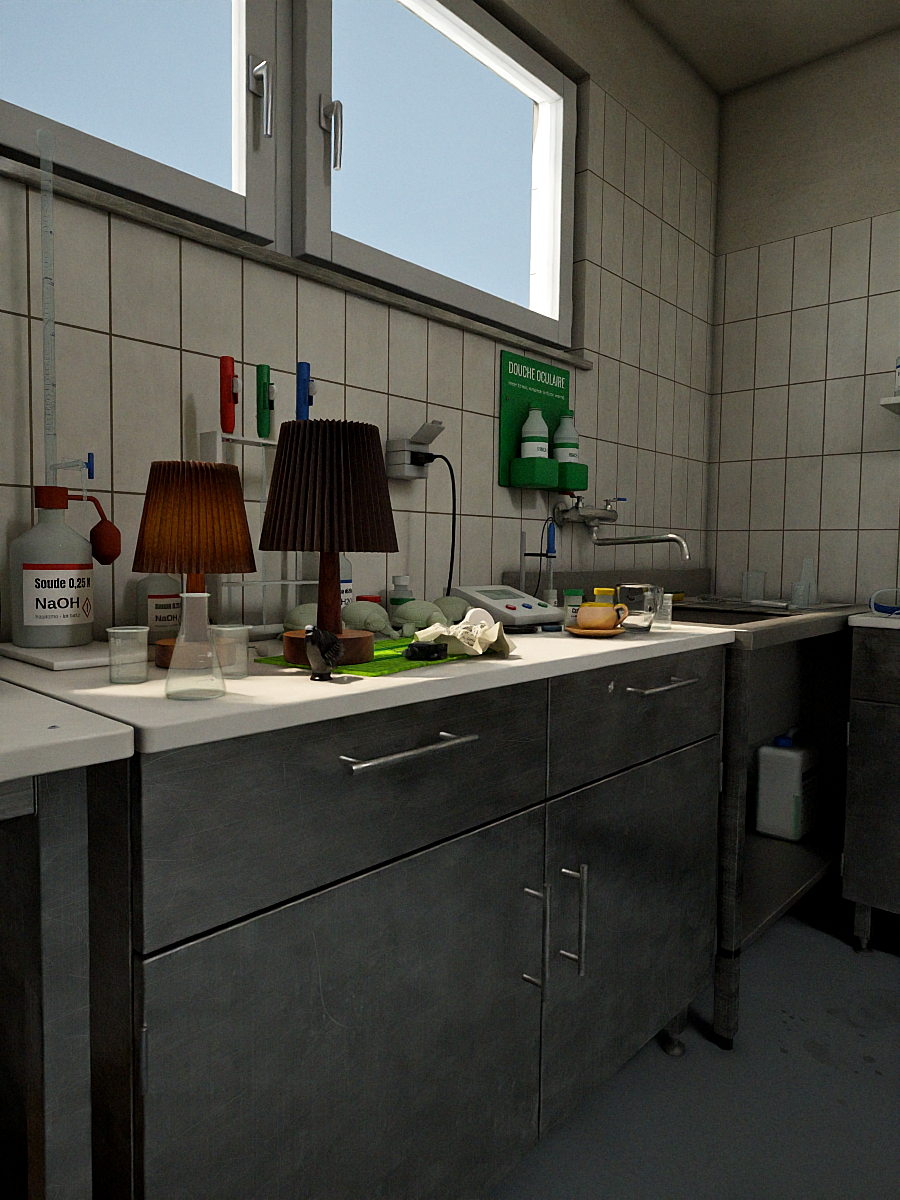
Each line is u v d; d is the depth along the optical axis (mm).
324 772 837
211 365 1369
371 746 886
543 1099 1182
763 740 1894
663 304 2563
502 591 1700
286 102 1538
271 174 1463
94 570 1236
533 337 2109
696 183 2695
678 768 1468
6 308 1125
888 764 1958
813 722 2654
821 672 2631
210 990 746
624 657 1253
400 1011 941
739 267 2775
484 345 1908
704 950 1597
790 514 2683
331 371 1565
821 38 2472
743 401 2780
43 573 1050
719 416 2841
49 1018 643
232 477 987
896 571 2469
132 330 1262
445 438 1821
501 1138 1107
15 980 913
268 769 783
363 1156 907
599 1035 1297
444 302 1826
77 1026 660
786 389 2679
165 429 1312
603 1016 1304
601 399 2312
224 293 1381
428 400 1773
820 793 2646
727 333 2811
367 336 1630
